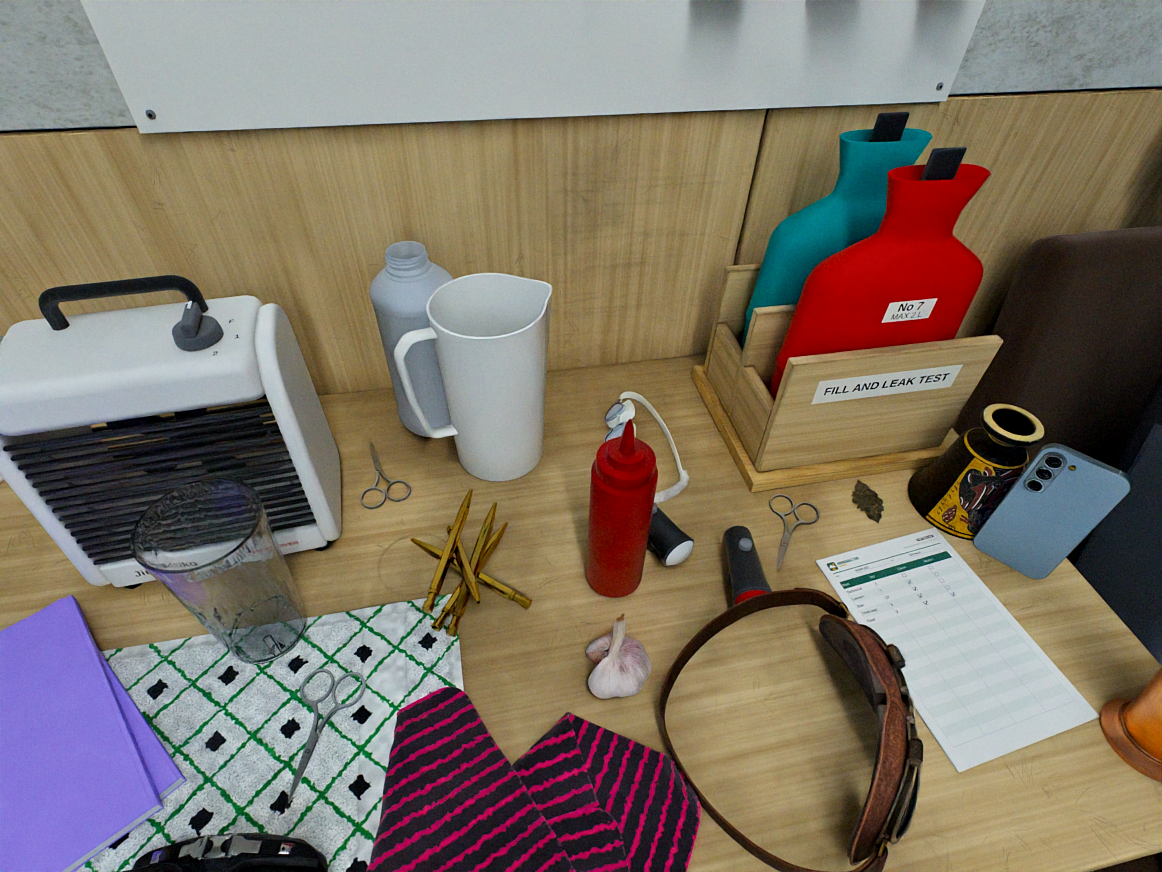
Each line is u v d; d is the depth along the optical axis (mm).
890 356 618
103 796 456
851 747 519
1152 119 776
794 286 670
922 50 647
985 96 712
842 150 599
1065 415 922
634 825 472
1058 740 528
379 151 619
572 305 790
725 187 721
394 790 469
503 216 691
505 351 577
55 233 610
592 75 600
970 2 624
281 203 634
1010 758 517
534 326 582
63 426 473
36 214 595
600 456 508
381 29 540
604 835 463
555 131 640
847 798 492
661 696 520
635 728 524
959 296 608
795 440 679
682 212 732
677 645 577
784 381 619
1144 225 895
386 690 536
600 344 842
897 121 590
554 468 726
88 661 526
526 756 497
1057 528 593
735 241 774
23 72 521
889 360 622
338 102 572
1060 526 590
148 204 609
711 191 721
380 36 544
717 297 828
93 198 596
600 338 835
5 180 571
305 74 552
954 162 535
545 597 608
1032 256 804
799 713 537
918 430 713
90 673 519
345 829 463
